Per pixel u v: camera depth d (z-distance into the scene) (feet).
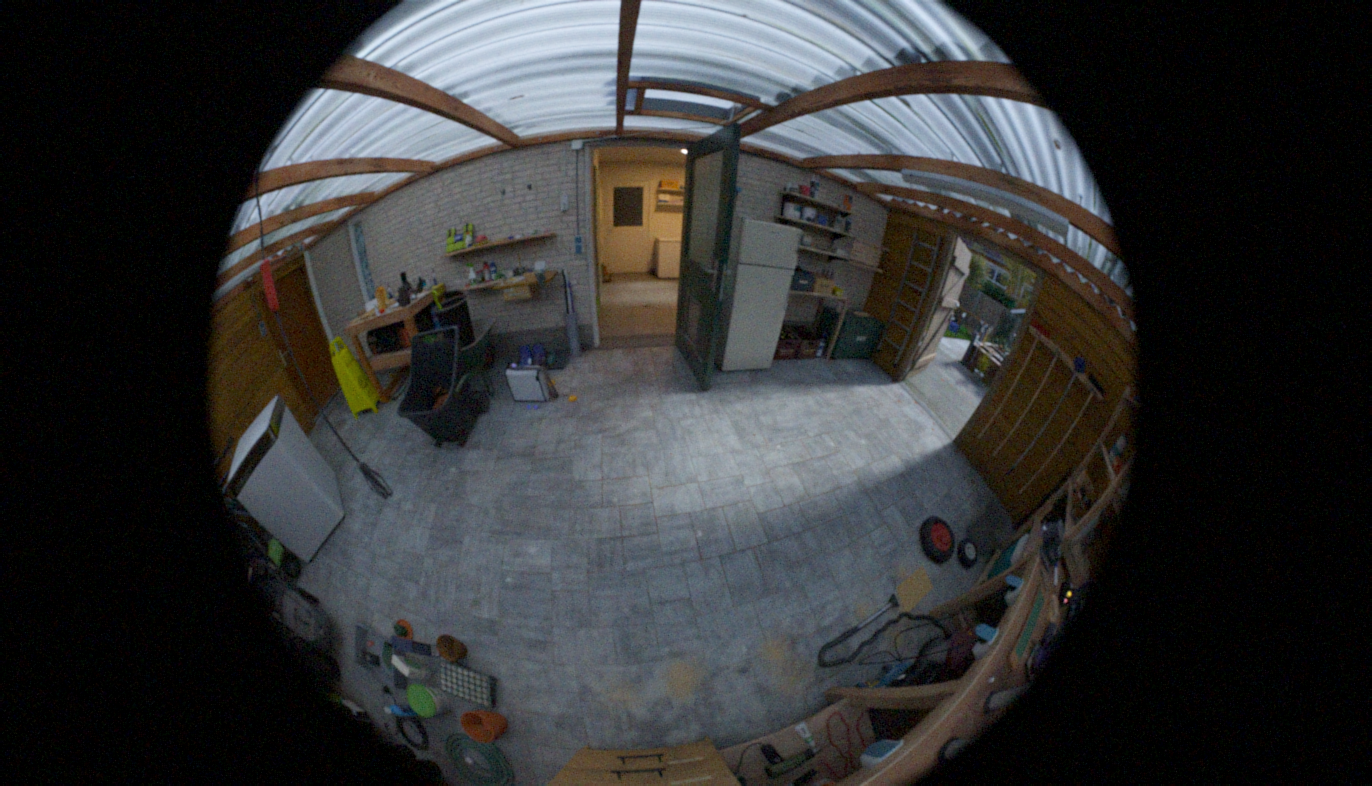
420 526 3.457
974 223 3.758
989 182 1.294
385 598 1.863
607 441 6.066
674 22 1.029
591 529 4.308
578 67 1.992
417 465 4.616
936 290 6.279
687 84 2.729
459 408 5.094
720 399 7.504
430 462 4.793
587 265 7.634
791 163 6.176
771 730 1.344
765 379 8.422
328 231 2.896
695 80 2.549
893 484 5.015
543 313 8.157
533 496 4.689
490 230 6.057
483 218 5.761
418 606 2.143
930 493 4.594
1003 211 1.934
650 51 1.748
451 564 3.099
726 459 5.818
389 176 3.152
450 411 4.672
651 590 3.496
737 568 3.833
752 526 4.497
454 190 4.857
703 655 2.602
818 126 3.470
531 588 3.212
